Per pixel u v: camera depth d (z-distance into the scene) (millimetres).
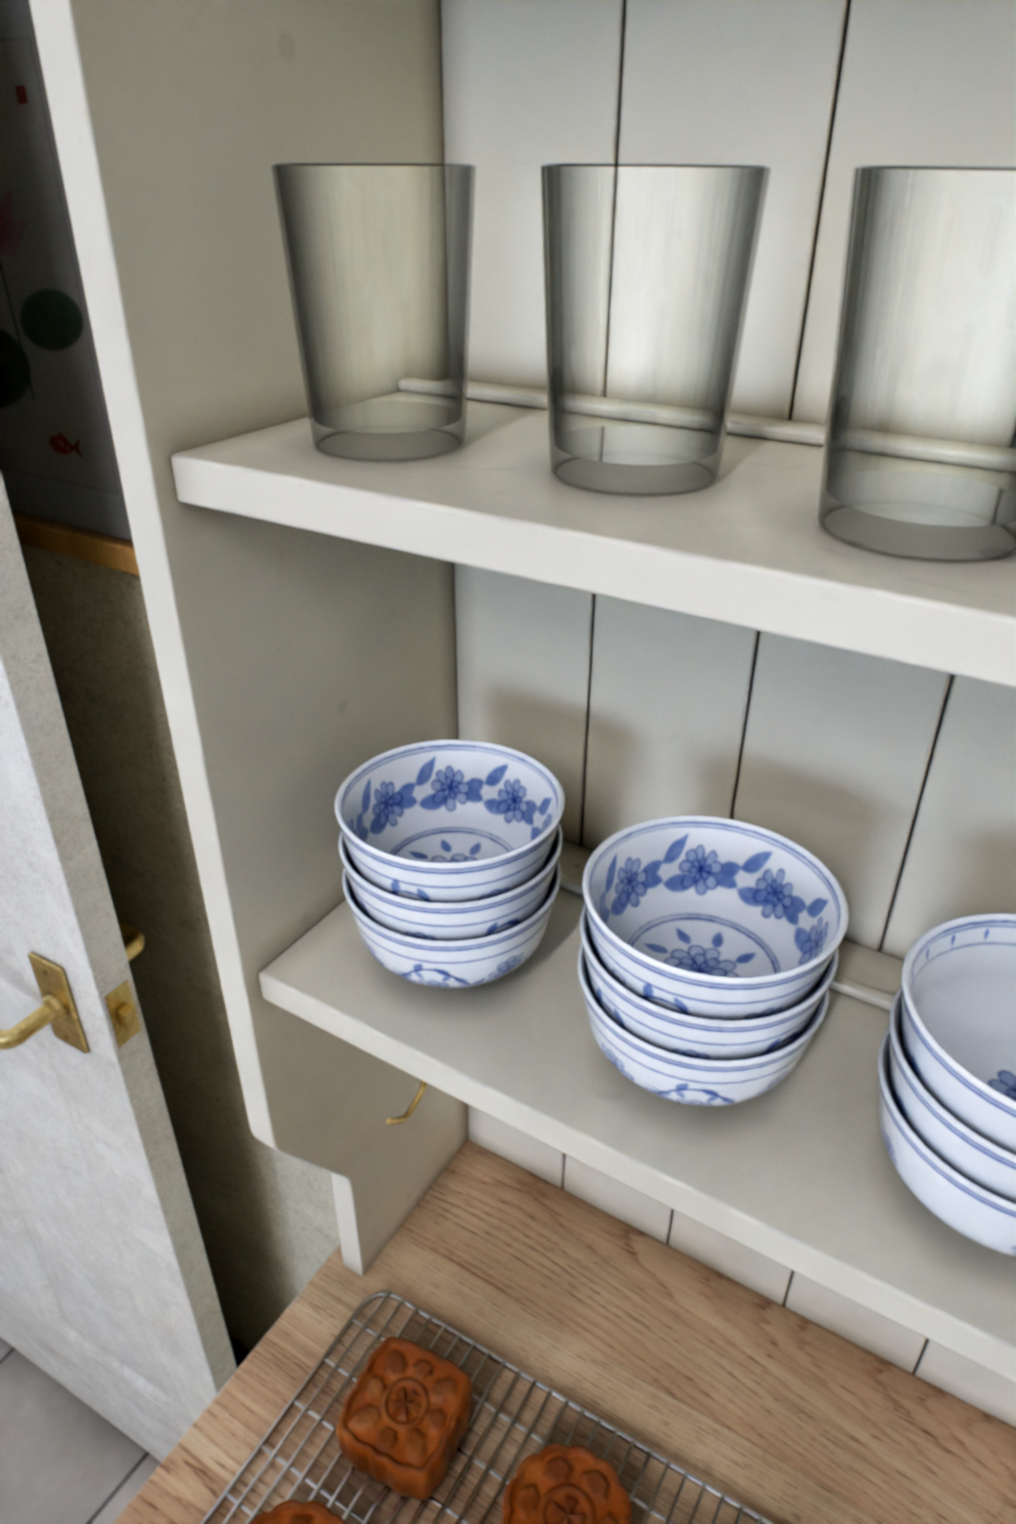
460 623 609
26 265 684
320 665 511
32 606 654
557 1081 473
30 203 656
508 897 464
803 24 382
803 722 516
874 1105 461
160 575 412
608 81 428
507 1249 778
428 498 340
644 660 551
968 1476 641
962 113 368
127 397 375
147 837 957
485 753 539
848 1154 438
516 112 455
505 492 346
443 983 489
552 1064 482
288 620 480
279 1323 726
